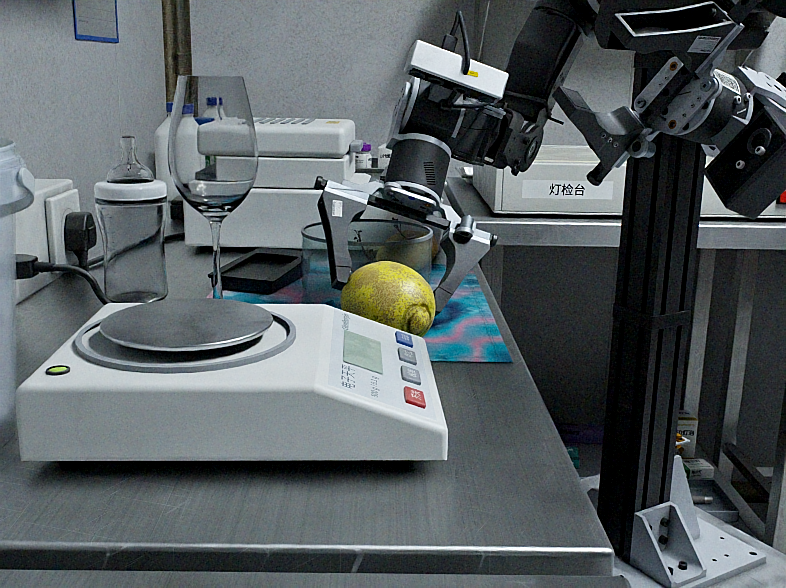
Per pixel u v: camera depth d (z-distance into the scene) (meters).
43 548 0.443
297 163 1.107
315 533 0.457
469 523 0.470
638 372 1.010
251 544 0.446
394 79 1.981
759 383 2.173
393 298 0.724
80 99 1.395
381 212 1.113
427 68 0.763
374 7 1.942
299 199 1.111
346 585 0.412
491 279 1.462
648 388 0.995
